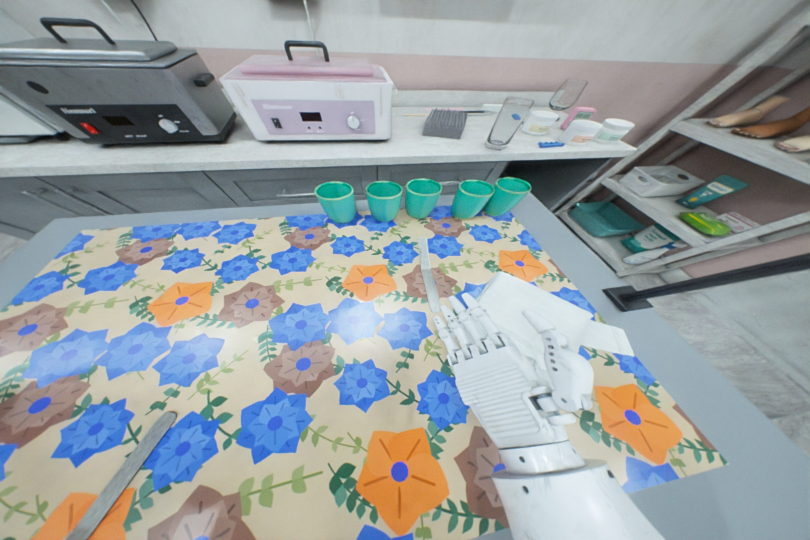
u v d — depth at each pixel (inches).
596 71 33.37
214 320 13.11
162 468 9.02
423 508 8.61
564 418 5.46
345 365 11.82
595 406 11.08
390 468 9.30
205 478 8.89
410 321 13.59
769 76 36.46
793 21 30.59
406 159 23.36
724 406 11.35
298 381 11.24
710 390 11.81
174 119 19.56
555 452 5.21
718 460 9.92
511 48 29.25
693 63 34.16
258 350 12.13
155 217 18.71
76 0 21.09
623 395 11.45
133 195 24.11
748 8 28.54
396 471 9.25
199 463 9.16
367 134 23.24
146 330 12.57
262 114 20.13
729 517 8.82
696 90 38.53
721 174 42.86
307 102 19.60
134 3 20.81
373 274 15.78
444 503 8.72
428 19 25.56
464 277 15.95
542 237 19.13
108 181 21.79
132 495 8.51
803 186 35.14
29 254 15.68
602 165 30.29
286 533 8.07
